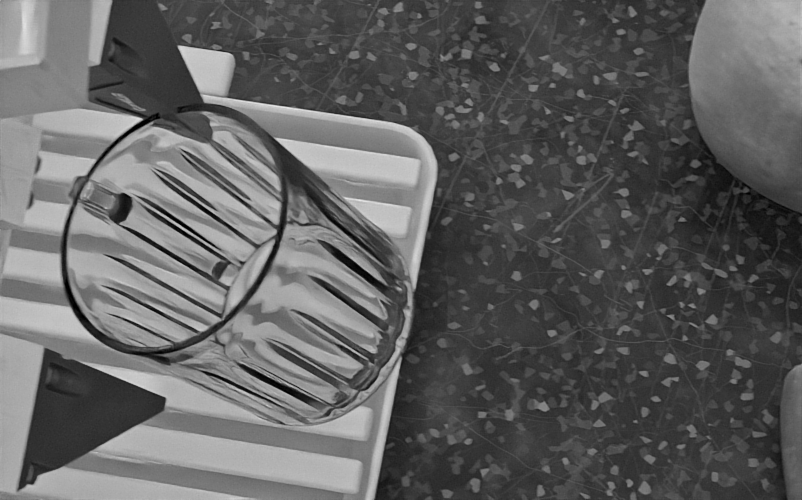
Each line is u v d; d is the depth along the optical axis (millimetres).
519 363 848
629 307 856
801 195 811
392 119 891
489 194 876
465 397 843
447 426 838
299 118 861
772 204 871
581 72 897
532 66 899
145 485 799
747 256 863
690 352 848
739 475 828
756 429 835
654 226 869
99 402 661
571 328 853
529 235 869
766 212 870
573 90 894
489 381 845
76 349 847
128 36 668
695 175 877
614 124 887
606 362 847
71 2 496
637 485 827
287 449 803
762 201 872
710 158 880
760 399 839
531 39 904
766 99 791
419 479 830
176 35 909
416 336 853
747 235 866
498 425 838
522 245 867
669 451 832
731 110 803
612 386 843
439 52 902
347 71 900
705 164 879
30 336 849
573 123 888
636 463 831
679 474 828
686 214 871
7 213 617
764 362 845
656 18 906
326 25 909
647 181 877
